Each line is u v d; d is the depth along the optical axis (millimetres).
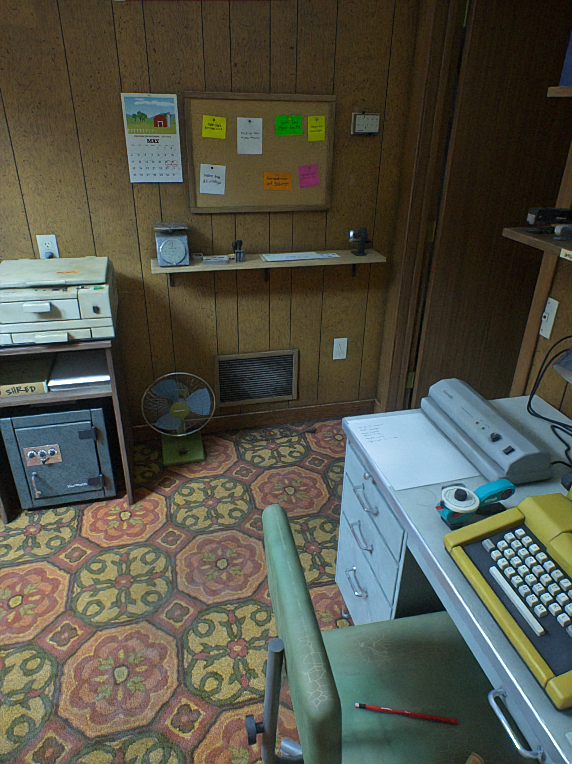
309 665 672
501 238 2411
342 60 2088
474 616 882
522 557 922
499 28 2002
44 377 2025
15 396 1910
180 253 2117
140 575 1873
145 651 1617
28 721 1433
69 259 2018
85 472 2106
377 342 2714
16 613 1728
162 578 1863
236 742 1395
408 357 2608
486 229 2369
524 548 930
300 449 2575
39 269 1891
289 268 2417
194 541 2022
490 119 2149
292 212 2306
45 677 1540
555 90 1152
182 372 2319
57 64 1869
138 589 1820
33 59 1846
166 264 2108
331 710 628
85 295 1764
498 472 1165
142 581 1850
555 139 2265
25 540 2011
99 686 1519
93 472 2115
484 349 2673
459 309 2523
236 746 1386
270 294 2451
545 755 750
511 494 1081
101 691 1507
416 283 2434
